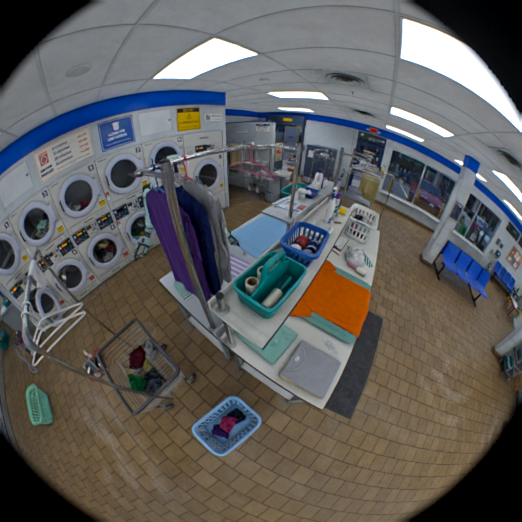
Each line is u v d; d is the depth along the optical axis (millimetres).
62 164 1087
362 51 423
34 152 613
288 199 1535
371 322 1947
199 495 465
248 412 1190
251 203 4537
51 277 1456
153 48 457
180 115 2142
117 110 1311
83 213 1670
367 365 1516
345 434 965
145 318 1991
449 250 2258
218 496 486
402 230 3947
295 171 1006
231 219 3875
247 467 794
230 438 1037
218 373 1566
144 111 1647
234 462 834
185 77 1283
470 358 964
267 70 1264
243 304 719
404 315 1961
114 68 494
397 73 484
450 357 1195
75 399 884
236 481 657
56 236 1403
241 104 3933
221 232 779
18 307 867
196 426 969
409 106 1006
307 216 1230
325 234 948
